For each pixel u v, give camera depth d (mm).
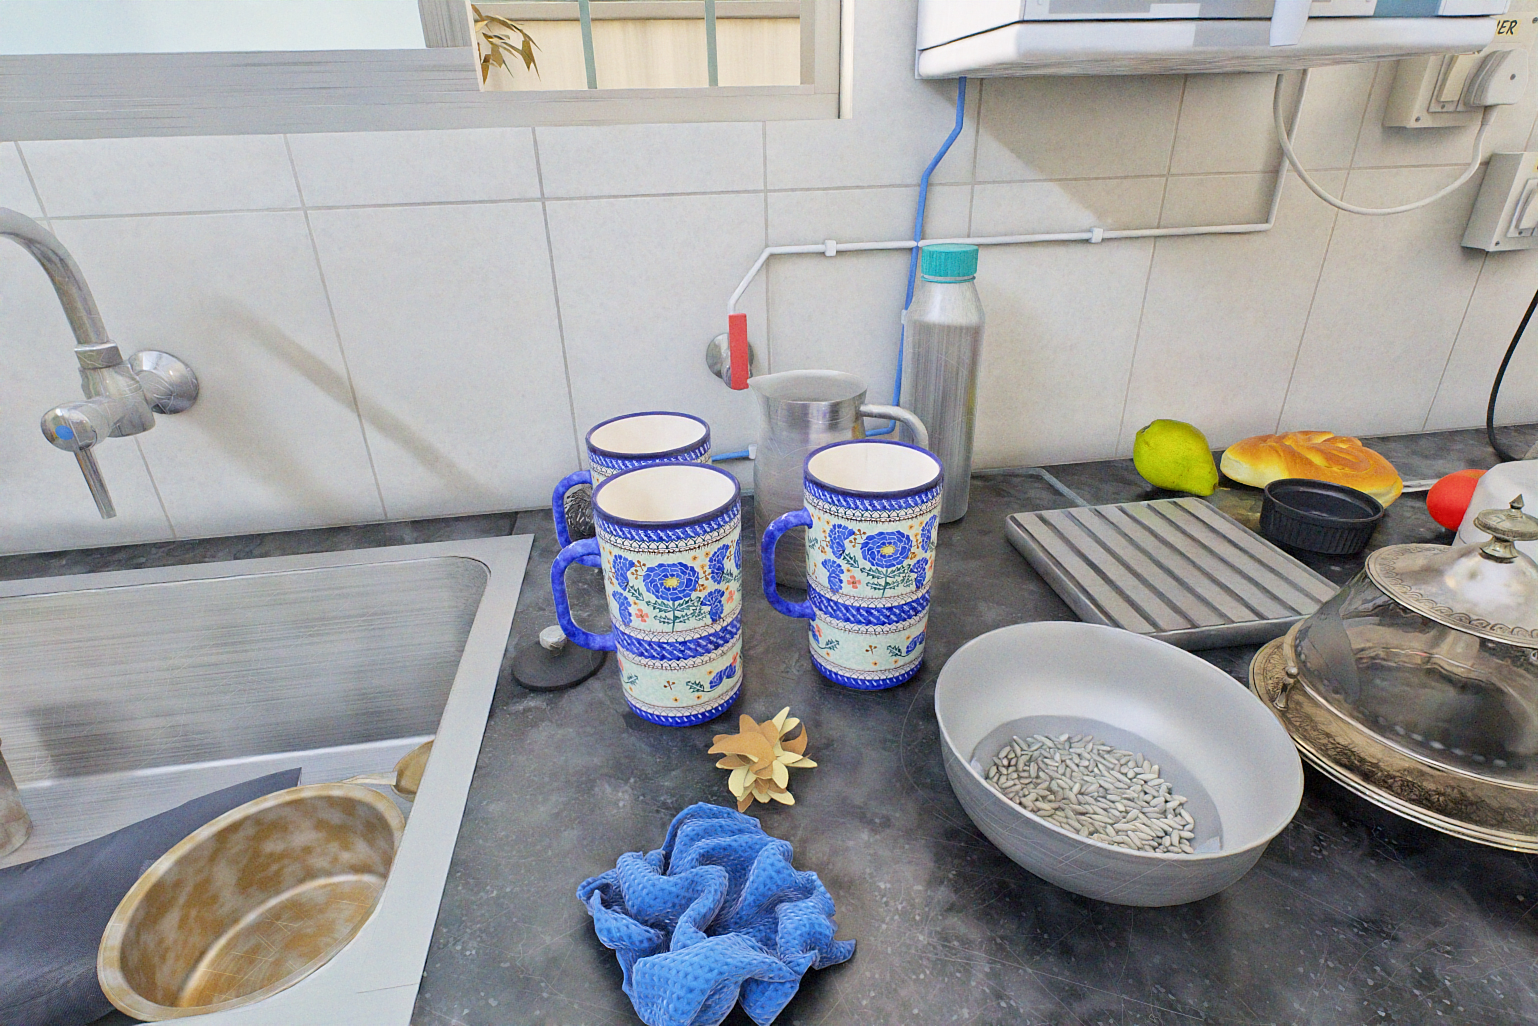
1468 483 680
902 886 396
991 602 629
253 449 739
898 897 390
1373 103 757
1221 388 869
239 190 647
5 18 625
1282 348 859
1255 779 399
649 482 509
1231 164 762
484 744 496
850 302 764
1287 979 348
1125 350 831
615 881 396
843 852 415
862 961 360
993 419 843
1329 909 378
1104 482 832
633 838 427
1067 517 731
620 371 760
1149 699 462
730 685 504
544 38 2271
